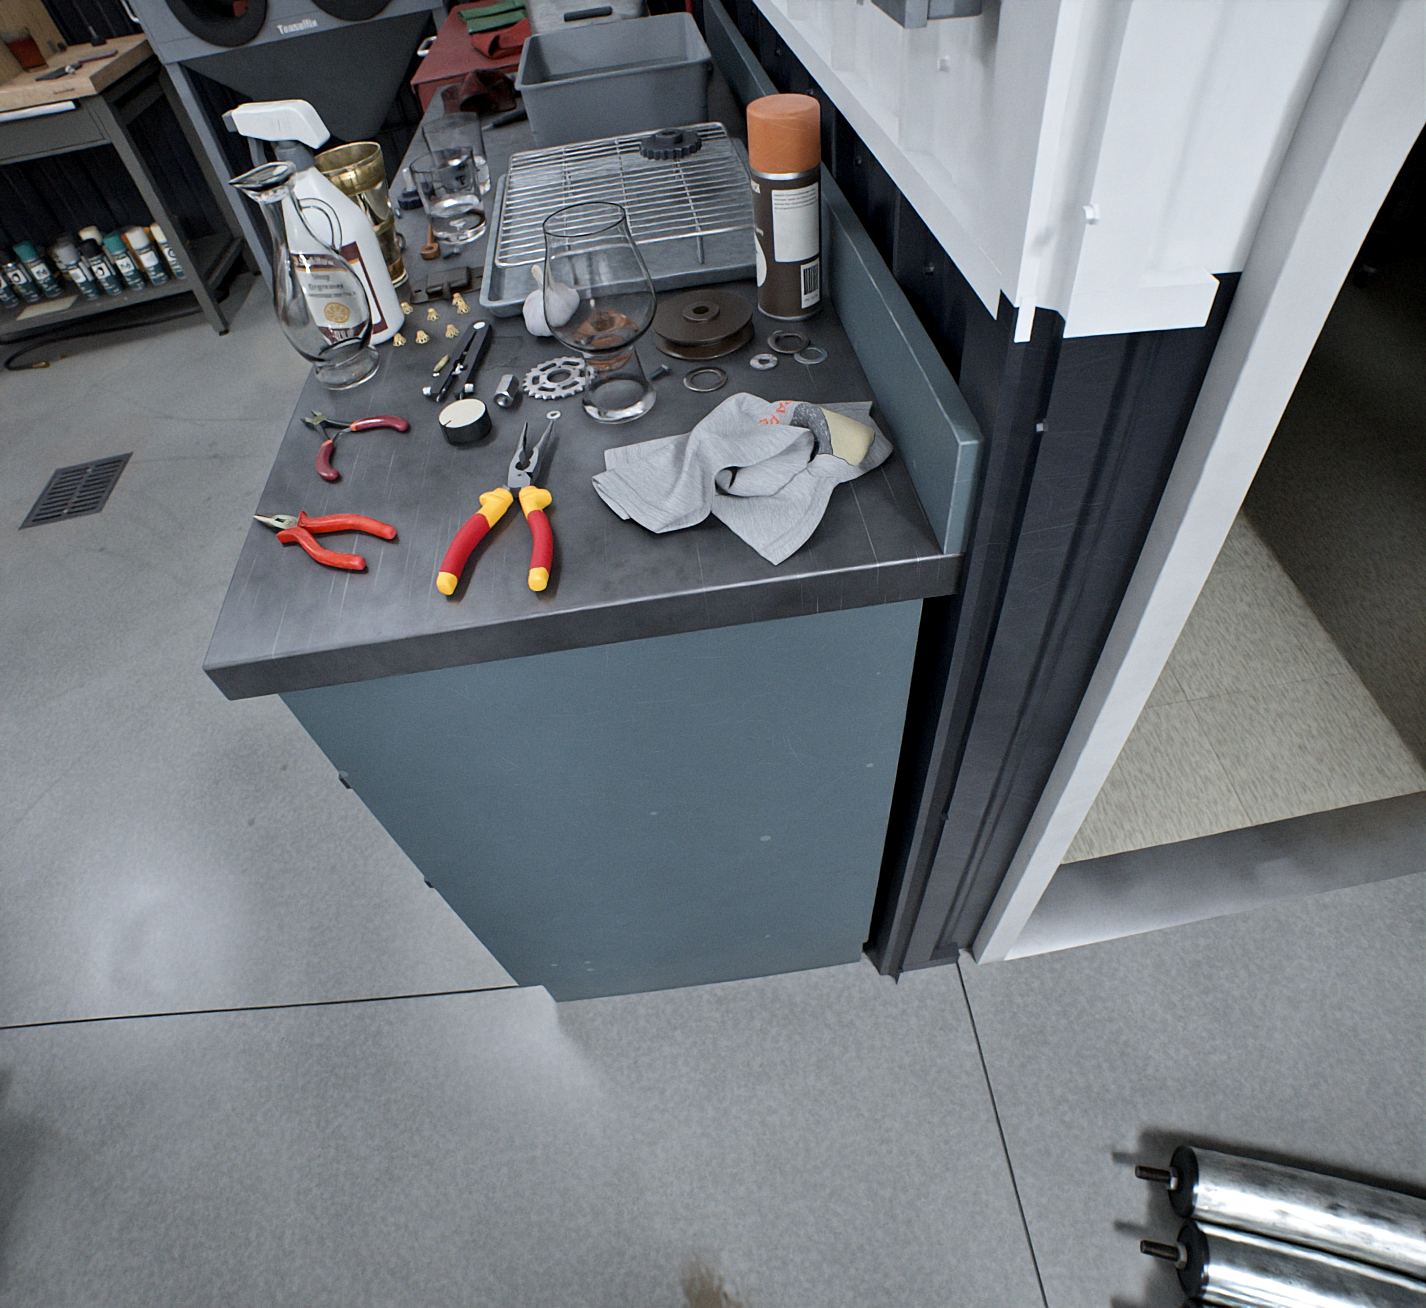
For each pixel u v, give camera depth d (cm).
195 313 308.4
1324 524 179.4
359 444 76.6
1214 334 48.4
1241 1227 96.8
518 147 125.7
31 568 217.6
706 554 62.6
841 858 99.3
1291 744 145.7
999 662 68.9
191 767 167.6
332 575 65.5
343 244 79.2
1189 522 56.8
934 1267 102.8
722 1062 123.3
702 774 81.5
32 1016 135.4
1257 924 126.2
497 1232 110.3
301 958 139.2
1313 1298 89.3
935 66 52.9
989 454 52.1
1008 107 39.8
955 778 79.8
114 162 288.8
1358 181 38.4
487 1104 122.0
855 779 85.4
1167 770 145.6
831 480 61.8
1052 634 69.7
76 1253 111.6
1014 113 39.3
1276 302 43.5
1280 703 151.4
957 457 53.5
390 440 76.4
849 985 128.8
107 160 287.9
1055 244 40.9
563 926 106.5
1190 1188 98.0
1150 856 135.5
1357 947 121.6
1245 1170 98.4
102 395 276.9
